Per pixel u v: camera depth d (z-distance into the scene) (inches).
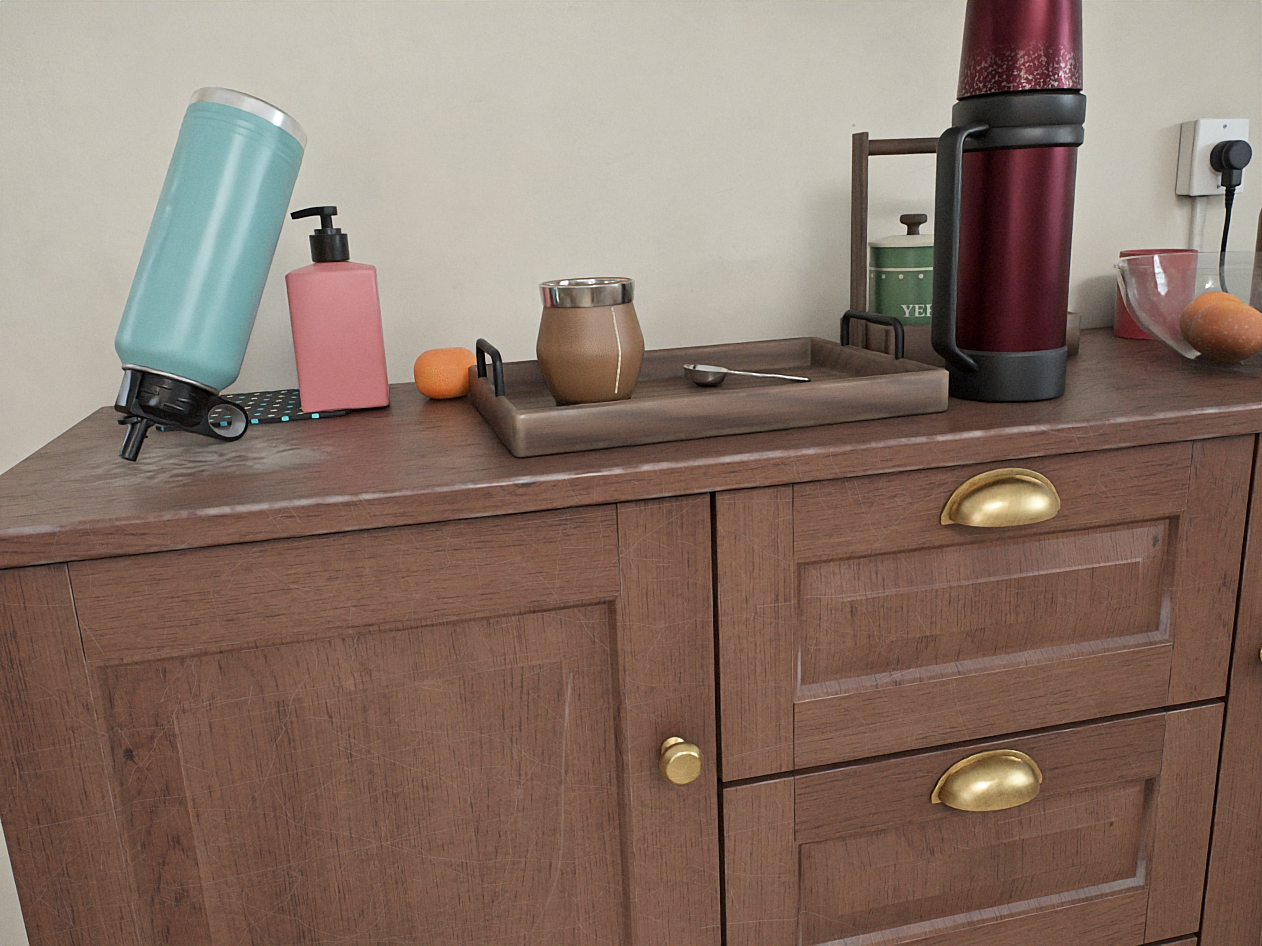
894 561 31.26
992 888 35.07
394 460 29.49
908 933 34.67
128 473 29.36
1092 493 31.98
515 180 42.63
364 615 27.51
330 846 28.94
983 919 35.24
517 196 42.81
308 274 35.26
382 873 29.52
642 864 31.42
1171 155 49.40
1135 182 49.30
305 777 28.27
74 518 25.06
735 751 31.22
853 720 31.96
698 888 32.11
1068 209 32.45
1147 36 47.62
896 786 32.95
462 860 30.01
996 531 31.50
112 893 27.74
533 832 30.33
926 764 33.01
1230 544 33.71
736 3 42.98
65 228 39.23
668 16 42.47
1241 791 36.50
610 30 42.07
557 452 29.24
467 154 41.94
